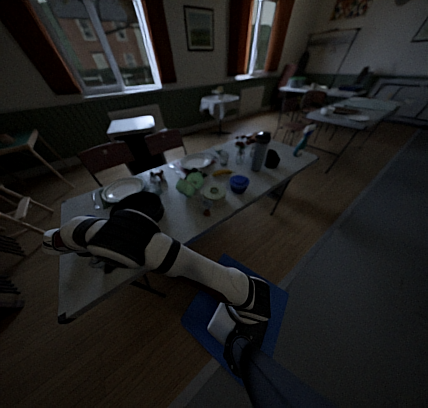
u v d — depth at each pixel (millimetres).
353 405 736
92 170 1203
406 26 3026
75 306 463
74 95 2140
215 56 2953
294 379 104
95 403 766
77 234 176
